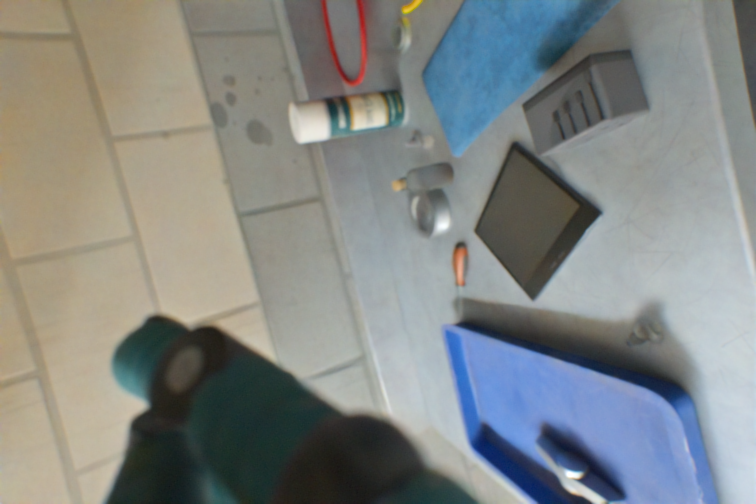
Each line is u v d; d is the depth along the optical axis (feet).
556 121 1.038
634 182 1.047
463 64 1.527
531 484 1.778
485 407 2.089
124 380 0.224
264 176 2.697
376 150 2.621
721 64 0.857
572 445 1.521
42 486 2.143
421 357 2.814
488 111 1.458
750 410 0.947
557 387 1.515
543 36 1.156
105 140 2.348
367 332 2.870
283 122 2.770
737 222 0.868
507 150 1.464
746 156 0.874
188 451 0.215
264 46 2.750
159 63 2.482
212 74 2.605
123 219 2.354
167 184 2.458
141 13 2.464
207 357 0.194
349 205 2.845
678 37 0.883
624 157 1.055
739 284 0.894
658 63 0.929
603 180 1.128
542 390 1.605
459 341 2.130
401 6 1.887
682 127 0.915
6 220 2.151
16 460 2.110
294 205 2.766
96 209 2.305
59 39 2.299
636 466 1.268
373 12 2.166
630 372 1.178
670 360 1.083
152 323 0.247
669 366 1.090
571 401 1.462
